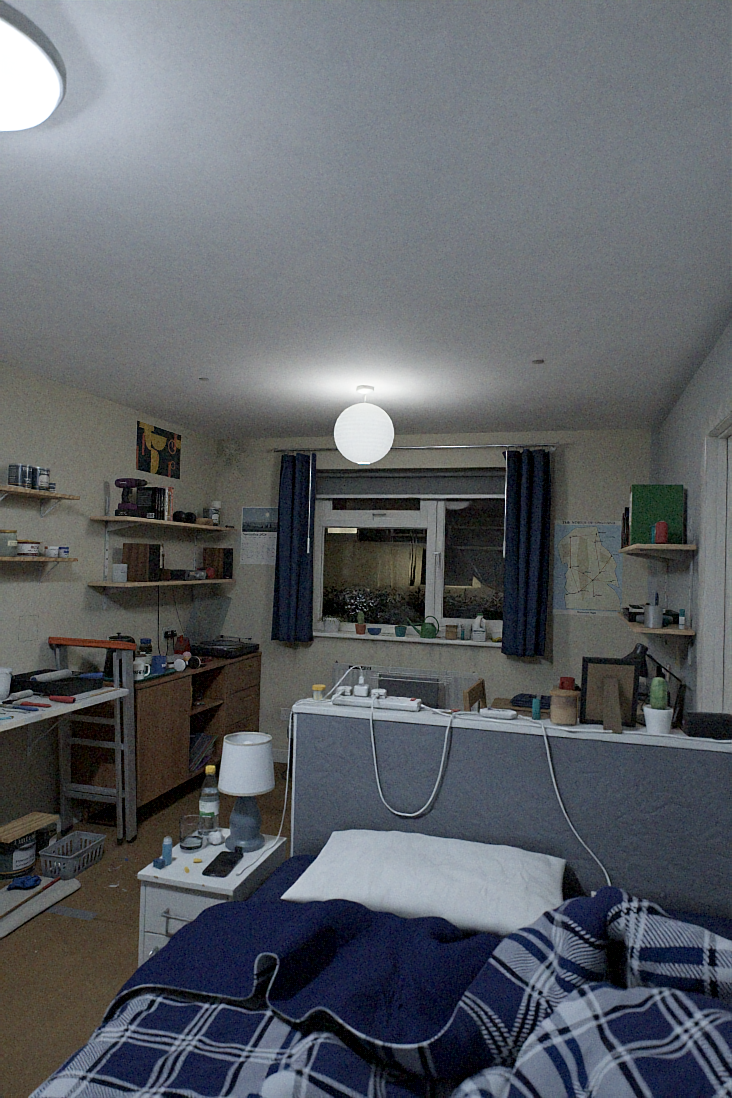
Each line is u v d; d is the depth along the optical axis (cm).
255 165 155.4
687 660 315.1
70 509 367.7
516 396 361.5
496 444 448.1
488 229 182.1
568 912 127.0
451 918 163.6
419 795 212.6
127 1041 125.4
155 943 196.8
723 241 185.2
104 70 126.2
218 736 451.9
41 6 111.8
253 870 201.7
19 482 317.7
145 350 298.1
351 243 192.3
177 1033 127.7
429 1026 125.8
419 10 110.5
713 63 120.3
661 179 156.6
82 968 243.8
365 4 109.6
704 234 181.7
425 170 155.6
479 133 141.7
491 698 457.9
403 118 137.5
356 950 151.1
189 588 485.1
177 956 146.5
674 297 224.3
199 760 424.6
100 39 118.6
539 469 434.4
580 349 280.5
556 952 128.5
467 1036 115.4
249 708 485.8
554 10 109.8
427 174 157.1
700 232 180.7
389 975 139.4
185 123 141.0
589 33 114.3
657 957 115.0
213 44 119.1
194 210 176.4
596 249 191.9
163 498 410.0
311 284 221.7
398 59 121.4
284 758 495.9
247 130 142.8
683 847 191.8
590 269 204.9
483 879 172.3
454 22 112.8
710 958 112.1
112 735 364.8
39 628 348.0
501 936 160.9
